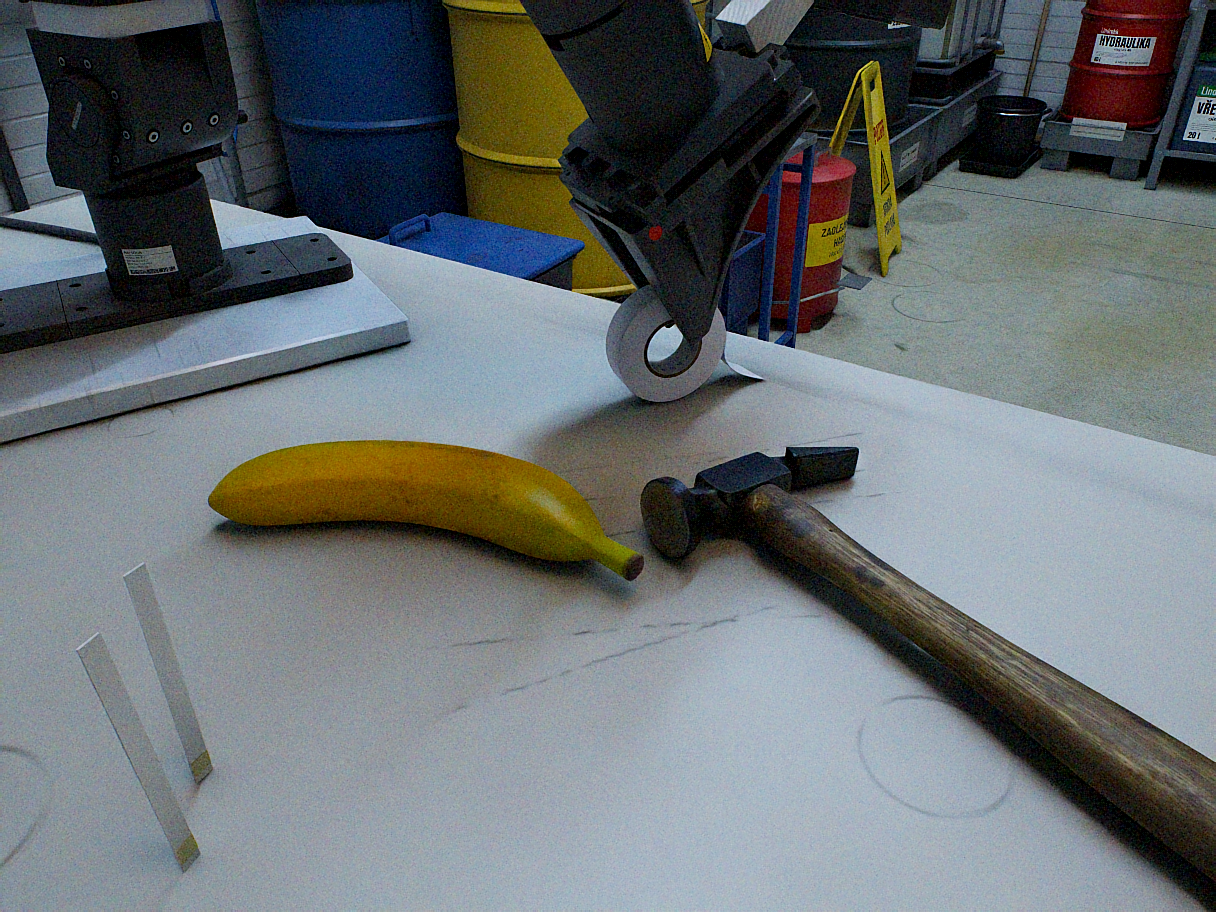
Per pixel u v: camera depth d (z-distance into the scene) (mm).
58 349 490
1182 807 241
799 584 348
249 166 2579
